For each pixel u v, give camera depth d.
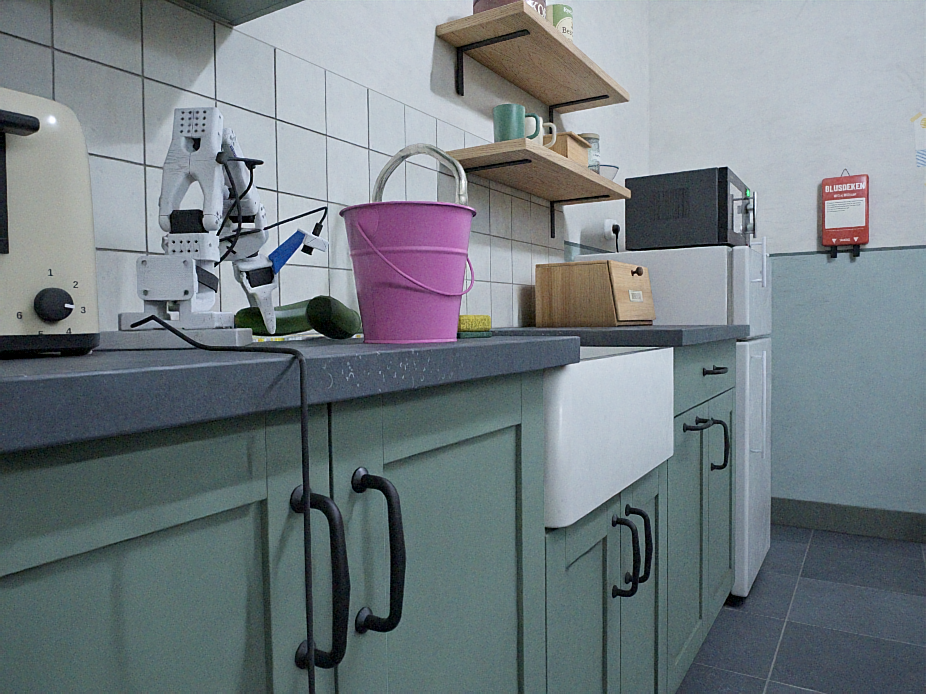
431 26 1.668
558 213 2.314
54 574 0.359
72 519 0.360
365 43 1.454
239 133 1.159
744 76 3.003
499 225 1.956
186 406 0.376
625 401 1.081
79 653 0.370
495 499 0.778
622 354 1.092
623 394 1.073
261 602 0.482
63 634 0.363
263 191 1.205
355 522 0.557
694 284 2.159
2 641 0.337
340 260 1.381
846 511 2.840
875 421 2.786
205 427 0.432
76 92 0.920
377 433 0.581
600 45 2.682
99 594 0.380
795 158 2.908
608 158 2.765
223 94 1.130
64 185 0.481
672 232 2.239
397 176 1.542
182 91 1.062
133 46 0.990
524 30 1.648
